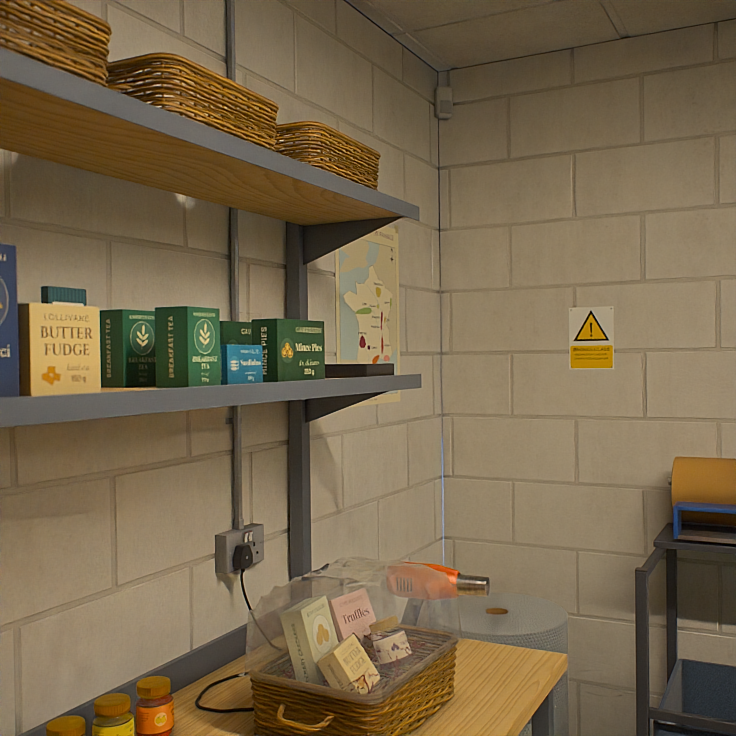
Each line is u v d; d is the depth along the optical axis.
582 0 2.449
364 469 2.524
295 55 2.192
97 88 1.086
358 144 1.792
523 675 1.740
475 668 1.783
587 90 2.807
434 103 3.006
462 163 3.014
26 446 1.422
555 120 2.858
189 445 1.805
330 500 2.340
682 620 2.703
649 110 2.718
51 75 1.019
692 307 2.670
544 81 2.873
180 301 1.777
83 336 1.144
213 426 1.875
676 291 2.691
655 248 2.718
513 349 2.941
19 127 1.197
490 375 2.981
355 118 2.483
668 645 2.674
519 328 2.929
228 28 1.908
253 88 2.020
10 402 0.964
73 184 1.517
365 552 2.526
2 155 1.382
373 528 2.574
